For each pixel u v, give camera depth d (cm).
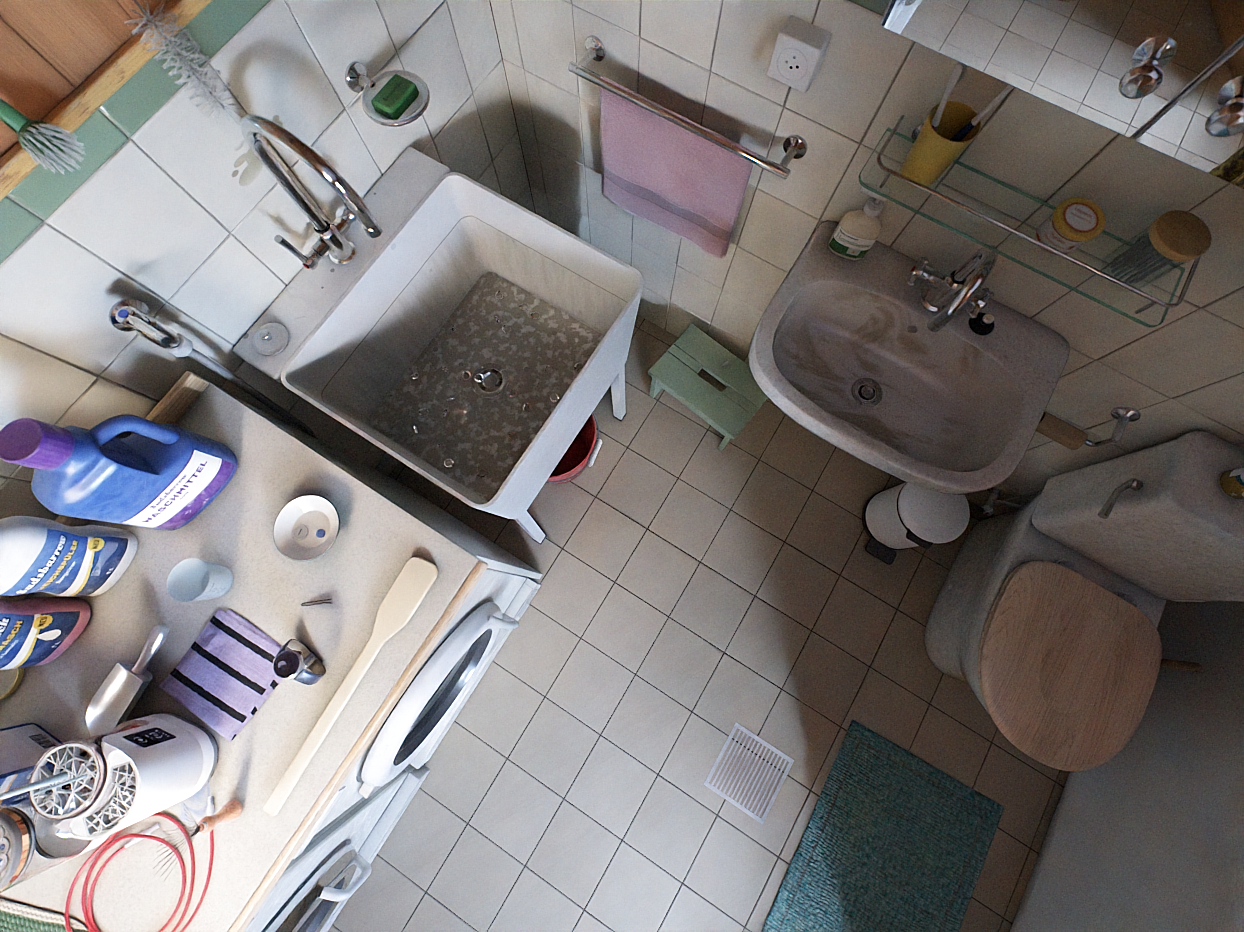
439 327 139.0
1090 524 124.8
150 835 79.9
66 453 69.2
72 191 71.3
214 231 90.3
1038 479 152.8
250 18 78.6
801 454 188.2
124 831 81.0
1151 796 136.8
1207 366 97.2
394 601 88.1
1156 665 128.4
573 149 141.5
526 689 169.6
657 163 118.7
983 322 106.6
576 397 109.5
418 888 156.6
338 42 91.7
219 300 97.5
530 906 155.5
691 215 127.3
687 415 191.7
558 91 126.9
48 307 75.7
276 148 92.0
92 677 86.3
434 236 120.4
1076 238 79.9
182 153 80.1
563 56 117.3
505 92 135.0
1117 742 124.3
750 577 178.0
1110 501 111.7
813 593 176.8
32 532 74.8
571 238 110.9
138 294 85.1
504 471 130.4
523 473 104.7
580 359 137.5
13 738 79.6
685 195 121.5
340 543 91.5
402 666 86.7
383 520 92.4
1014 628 130.3
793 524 182.3
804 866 157.4
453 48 113.6
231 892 79.1
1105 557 133.3
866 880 156.6
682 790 162.8
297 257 100.2
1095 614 130.8
